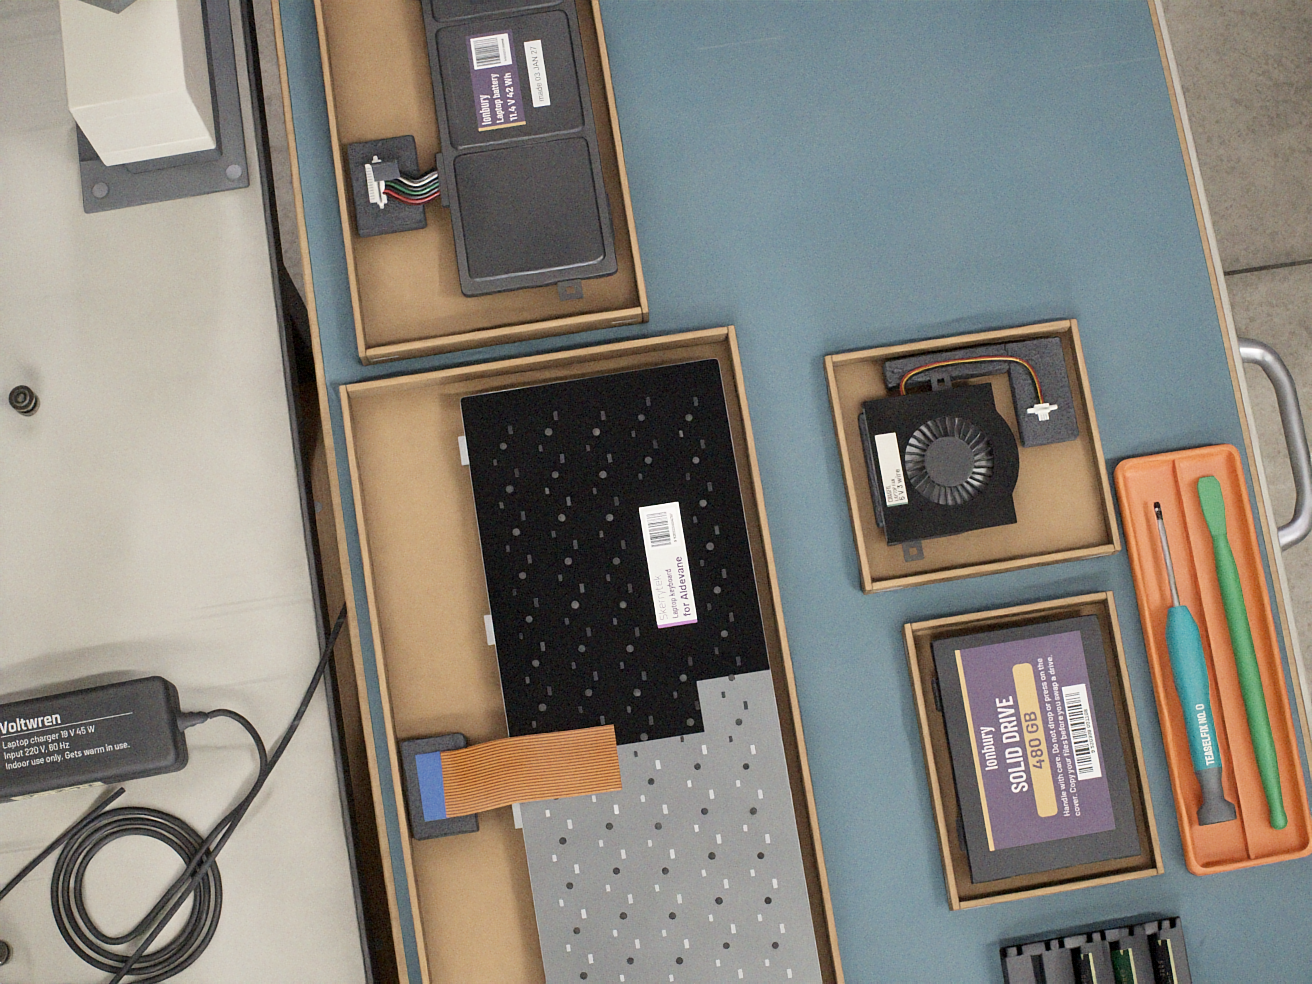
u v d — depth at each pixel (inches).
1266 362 43.44
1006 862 38.30
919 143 41.42
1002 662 38.92
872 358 40.37
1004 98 41.59
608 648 38.94
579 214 40.37
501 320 40.66
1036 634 39.03
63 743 40.24
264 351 42.71
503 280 40.19
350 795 41.68
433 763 38.69
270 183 43.78
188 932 40.57
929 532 39.39
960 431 39.94
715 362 39.88
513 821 39.01
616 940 38.02
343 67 41.57
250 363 42.66
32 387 42.58
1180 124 41.60
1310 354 73.24
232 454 42.34
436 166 40.62
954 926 38.79
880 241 41.07
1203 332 40.77
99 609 41.79
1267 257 73.85
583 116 40.74
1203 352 40.70
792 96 41.59
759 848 38.31
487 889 38.79
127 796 41.14
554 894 38.16
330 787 41.18
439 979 38.50
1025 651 38.96
